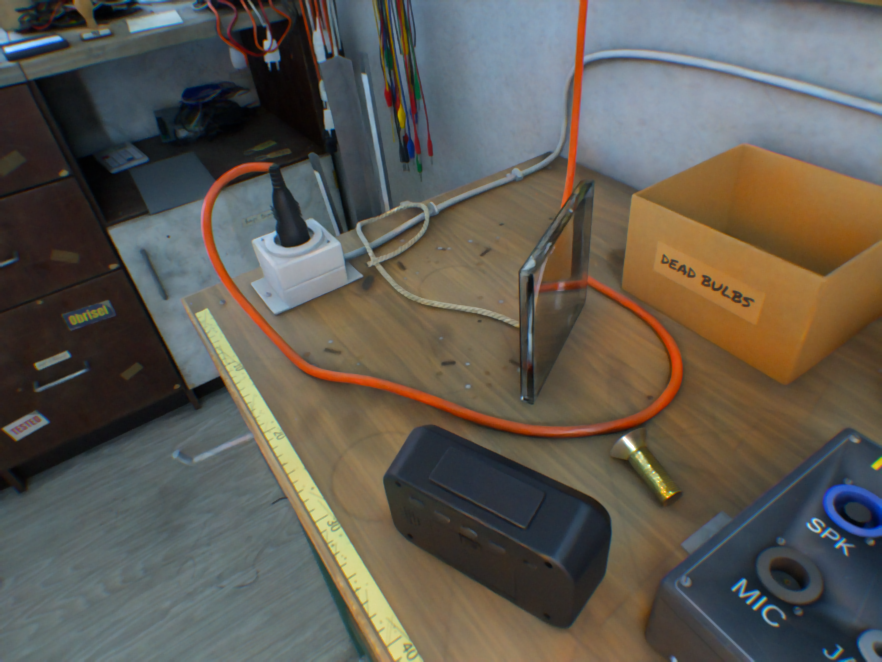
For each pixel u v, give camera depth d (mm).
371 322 575
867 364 473
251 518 1421
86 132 1650
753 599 280
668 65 624
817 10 487
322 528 406
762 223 585
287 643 1190
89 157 1662
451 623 350
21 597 1322
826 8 481
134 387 1555
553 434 442
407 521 373
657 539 378
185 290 1501
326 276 608
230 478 1519
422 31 980
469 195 744
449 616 353
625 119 702
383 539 396
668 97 640
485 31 847
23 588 1338
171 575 1328
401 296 603
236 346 567
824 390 457
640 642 332
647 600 349
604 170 765
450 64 953
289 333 574
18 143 1164
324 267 601
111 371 1498
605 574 364
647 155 696
